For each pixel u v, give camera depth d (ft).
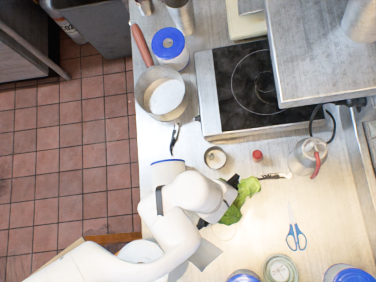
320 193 3.203
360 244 3.056
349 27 1.570
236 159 3.404
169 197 2.088
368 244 3.047
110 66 7.290
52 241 6.598
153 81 3.730
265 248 3.169
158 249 2.438
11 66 6.436
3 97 7.531
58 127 7.151
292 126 3.215
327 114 3.362
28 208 6.836
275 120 3.212
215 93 3.389
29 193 6.908
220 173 3.398
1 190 7.022
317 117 3.155
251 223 3.239
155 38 3.496
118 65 7.264
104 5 5.543
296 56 1.657
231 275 3.013
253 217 3.249
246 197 3.302
